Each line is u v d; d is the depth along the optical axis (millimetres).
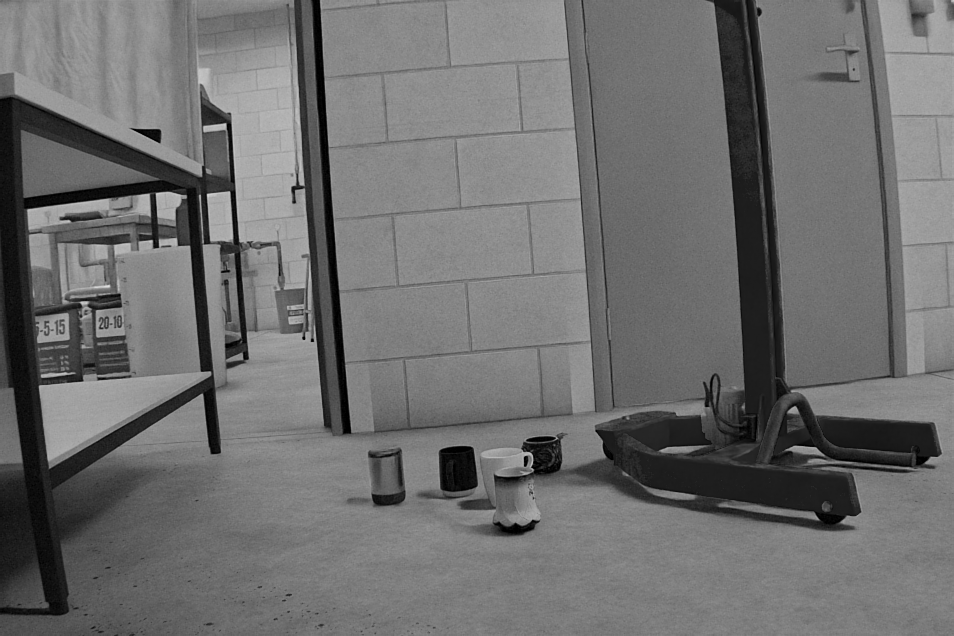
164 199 8422
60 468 1301
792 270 2691
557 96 2620
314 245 2757
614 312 2675
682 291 2680
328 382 2635
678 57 2640
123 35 2450
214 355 4060
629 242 2665
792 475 1436
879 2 2644
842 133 2674
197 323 2456
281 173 8458
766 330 1673
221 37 8357
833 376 2715
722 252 2678
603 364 2667
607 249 2663
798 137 2669
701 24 2637
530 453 1772
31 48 2425
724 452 1622
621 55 2633
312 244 2756
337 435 2645
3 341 2589
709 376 2698
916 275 2698
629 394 2690
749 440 1697
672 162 2657
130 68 2455
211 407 2472
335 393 2638
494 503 1728
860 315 2709
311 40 2577
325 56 2585
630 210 2660
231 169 5382
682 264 2675
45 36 2434
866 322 2711
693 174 2662
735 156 1687
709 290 2683
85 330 4662
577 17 2607
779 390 1689
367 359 2640
